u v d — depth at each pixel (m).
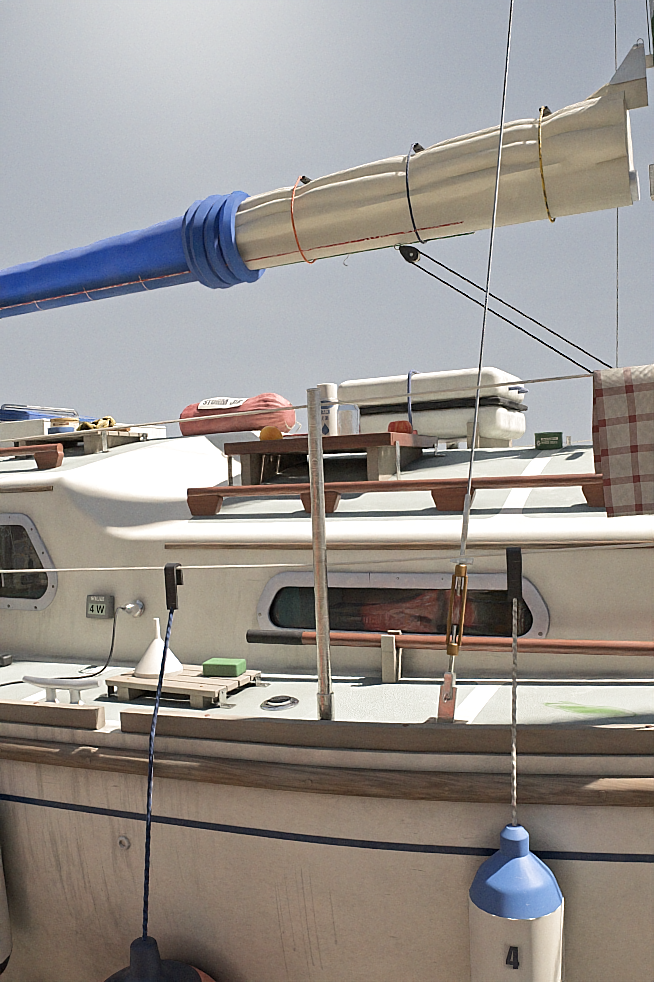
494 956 1.170
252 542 2.010
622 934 1.261
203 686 1.699
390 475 2.218
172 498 2.343
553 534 1.724
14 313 3.596
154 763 1.506
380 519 1.950
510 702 1.532
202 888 1.519
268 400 3.196
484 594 1.769
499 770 1.291
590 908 1.267
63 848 1.648
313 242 2.867
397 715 1.524
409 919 1.366
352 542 1.899
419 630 1.814
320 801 1.397
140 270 3.206
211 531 2.090
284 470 2.488
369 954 1.409
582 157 2.393
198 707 1.679
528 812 1.280
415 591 1.830
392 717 1.516
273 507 2.154
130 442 2.790
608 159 2.383
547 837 1.273
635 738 1.232
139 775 1.548
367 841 1.370
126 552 2.168
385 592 1.859
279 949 1.480
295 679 1.822
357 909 1.396
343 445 2.168
